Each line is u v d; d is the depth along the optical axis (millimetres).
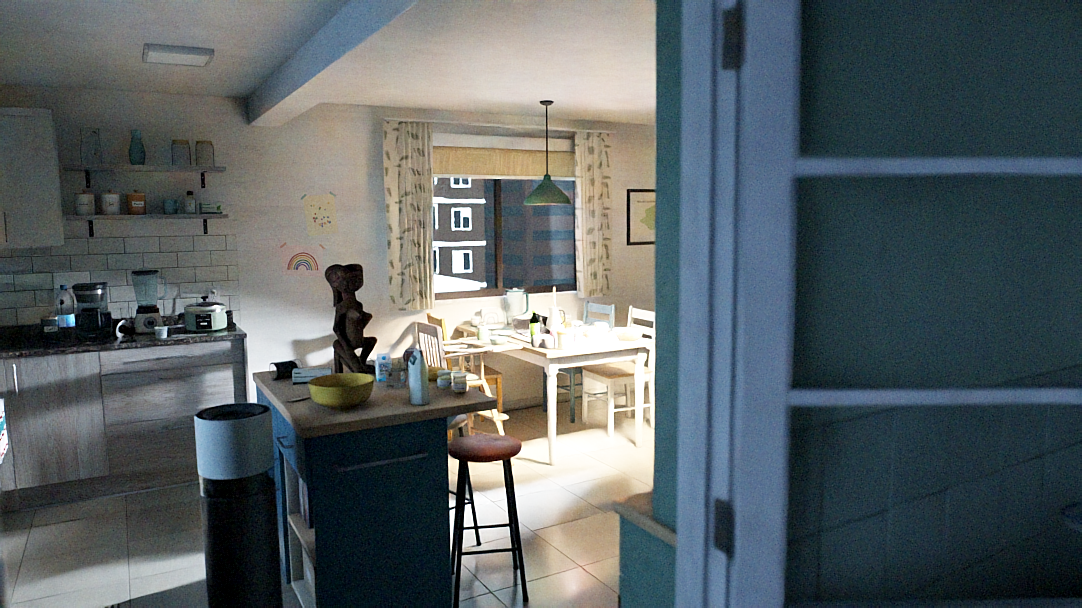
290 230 5100
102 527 3793
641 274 6671
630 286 6621
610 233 6299
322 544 2538
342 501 2561
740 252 1122
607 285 6327
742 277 1110
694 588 1267
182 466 4399
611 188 6264
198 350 4329
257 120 4659
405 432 2656
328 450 2520
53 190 4095
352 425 2534
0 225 3983
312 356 5255
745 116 1082
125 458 4181
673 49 1524
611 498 4171
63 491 4092
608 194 6251
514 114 5843
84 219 4285
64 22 2926
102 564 3378
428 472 2716
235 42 3337
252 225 4971
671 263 1574
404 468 2667
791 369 1125
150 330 4419
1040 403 1114
